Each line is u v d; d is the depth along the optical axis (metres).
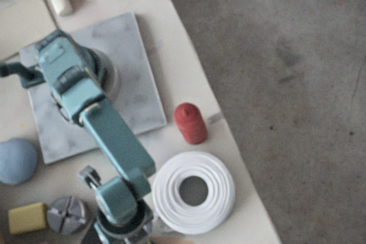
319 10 1.974
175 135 1.140
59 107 0.770
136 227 0.714
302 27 1.967
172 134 1.142
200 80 1.164
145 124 1.137
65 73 0.768
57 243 1.116
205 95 1.154
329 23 1.957
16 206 1.146
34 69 1.104
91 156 1.153
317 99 1.894
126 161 0.675
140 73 1.167
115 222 0.692
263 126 1.894
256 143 1.883
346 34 1.939
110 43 1.194
